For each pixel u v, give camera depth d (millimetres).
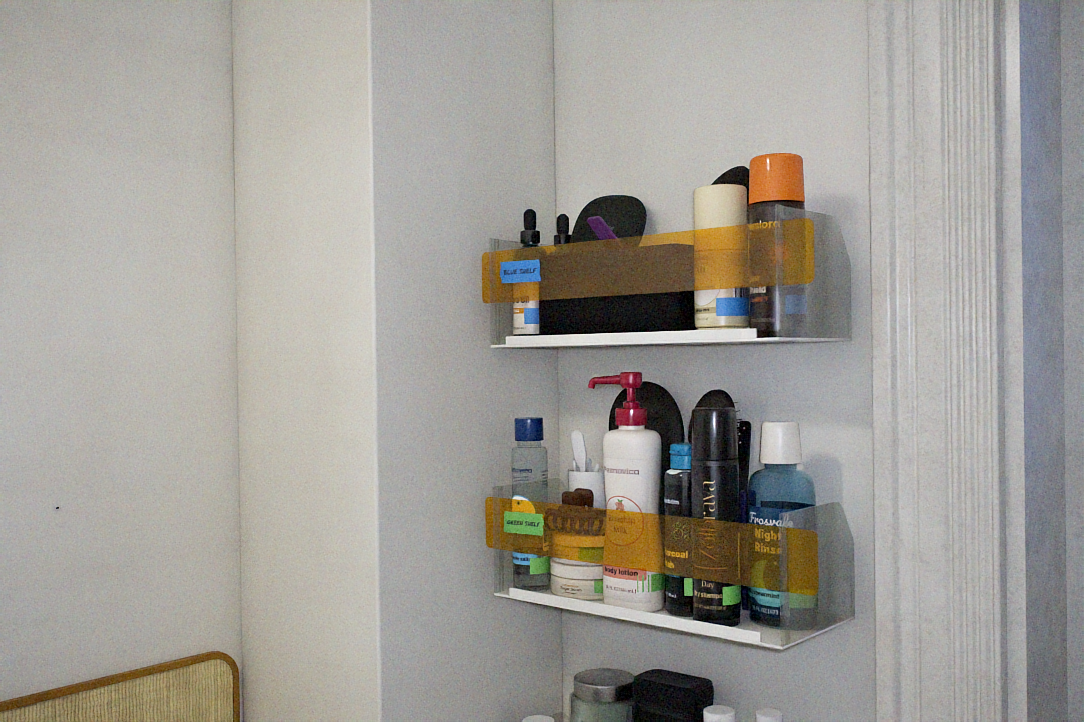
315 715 1209
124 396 1198
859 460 1091
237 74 1294
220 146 1290
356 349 1151
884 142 1042
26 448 1117
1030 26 1005
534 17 1325
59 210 1144
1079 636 1071
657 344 1154
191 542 1258
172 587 1240
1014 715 993
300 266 1215
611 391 1302
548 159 1344
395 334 1154
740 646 1187
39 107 1129
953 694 1017
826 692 1119
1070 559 1076
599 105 1307
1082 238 1064
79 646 1158
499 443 1274
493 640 1264
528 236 1227
